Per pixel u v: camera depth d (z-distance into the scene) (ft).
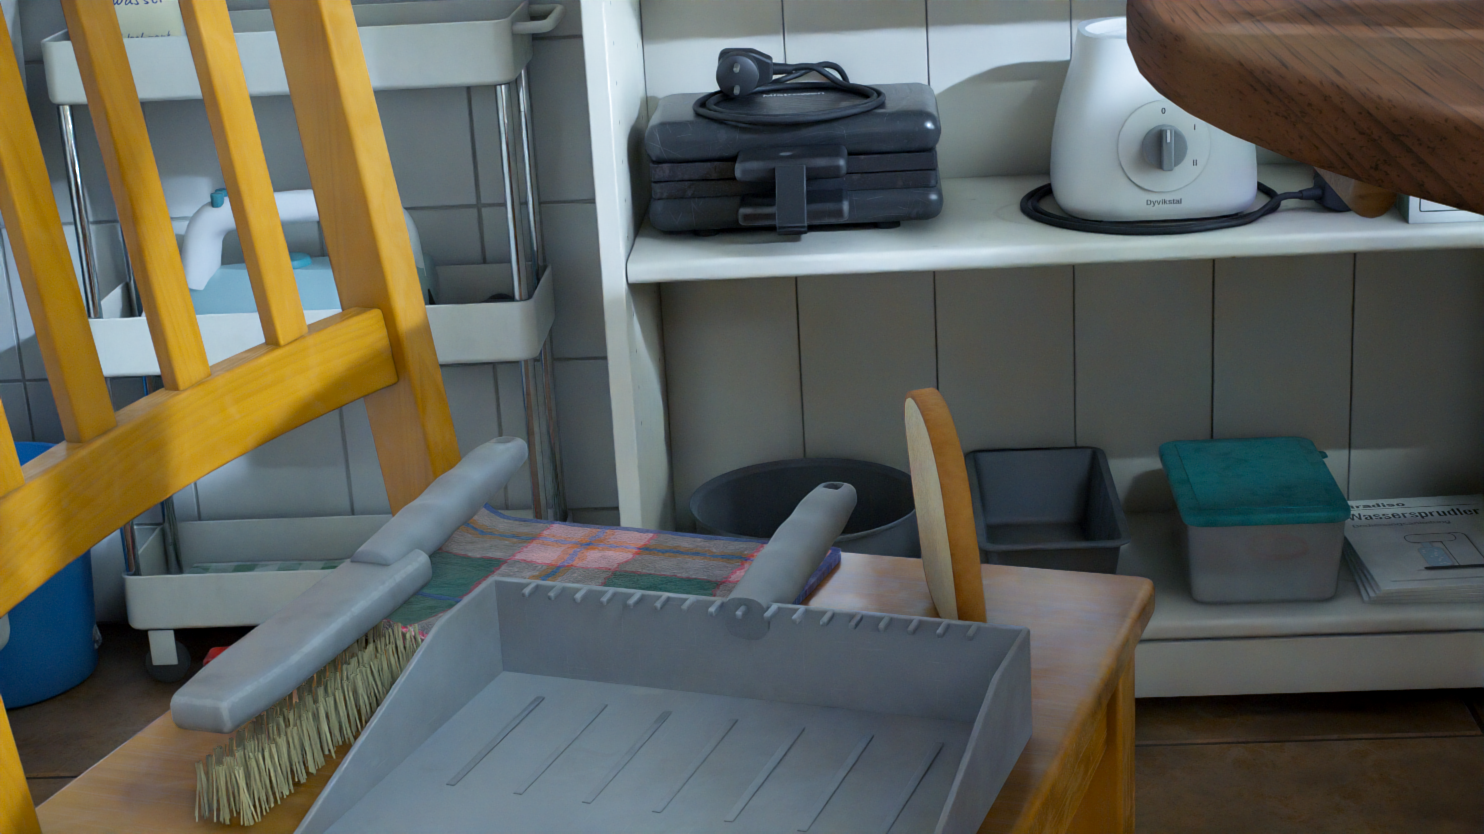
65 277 3.226
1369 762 6.145
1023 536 7.011
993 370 7.055
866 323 7.026
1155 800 6.012
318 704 3.138
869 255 6.072
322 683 3.412
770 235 6.312
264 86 6.444
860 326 7.030
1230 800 5.989
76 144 6.557
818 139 6.170
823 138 6.168
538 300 6.717
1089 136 6.145
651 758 3.093
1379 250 6.006
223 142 3.572
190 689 2.940
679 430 7.163
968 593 3.262
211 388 3.493
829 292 7.000
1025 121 6.807
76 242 7.126
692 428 7.159
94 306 6.692
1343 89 2.207
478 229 7.055
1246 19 2.606
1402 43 2.403
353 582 3.238
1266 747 6.261
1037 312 6.991
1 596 2.980
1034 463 7.086
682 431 7.163
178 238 7.107
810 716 3.192
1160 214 6.157
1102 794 3.631
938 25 6.729
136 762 3.194
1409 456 7.083
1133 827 3.733
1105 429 7.099
